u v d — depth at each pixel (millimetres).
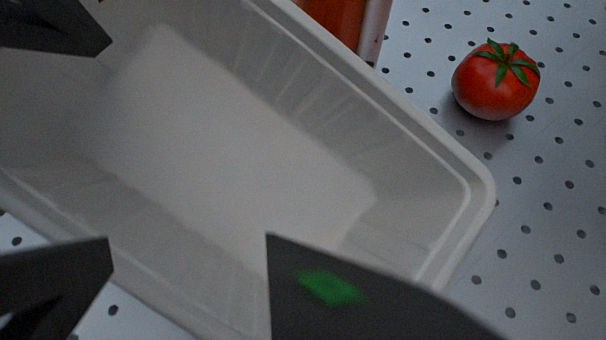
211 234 218
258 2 151
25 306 78
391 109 160
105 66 197
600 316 250
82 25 134
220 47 203
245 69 208
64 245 91
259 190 223
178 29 214
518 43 351
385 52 344
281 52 170
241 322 157
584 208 282
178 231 200
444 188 180
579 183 291
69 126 204
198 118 217
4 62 143
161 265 155
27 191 139
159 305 139
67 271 89
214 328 144
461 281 258
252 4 153
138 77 212
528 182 291
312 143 228
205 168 218
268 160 224
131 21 194
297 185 227
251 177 222
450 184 175
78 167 185
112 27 182
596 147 305
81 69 183
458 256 159
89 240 98
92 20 138
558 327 247
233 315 155
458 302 252
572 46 350
